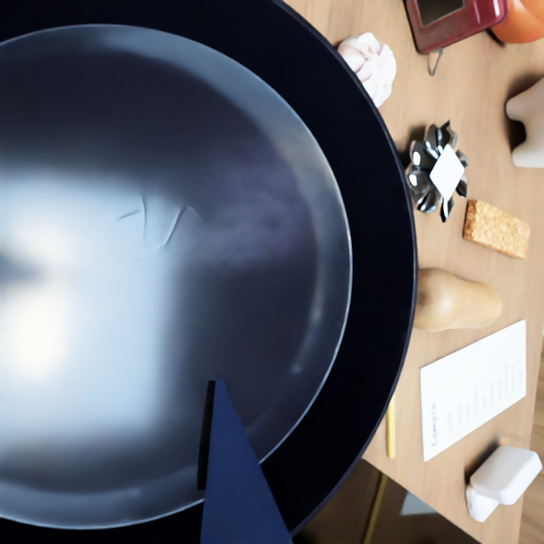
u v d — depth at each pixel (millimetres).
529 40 419
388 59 316
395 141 370
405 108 375
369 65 305
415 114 382
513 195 484
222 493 56
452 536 275
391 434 387
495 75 449
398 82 368
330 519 282
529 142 451
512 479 433
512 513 541
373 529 275
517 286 504
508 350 497
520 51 473
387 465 396
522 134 487
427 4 348
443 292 339
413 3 356
